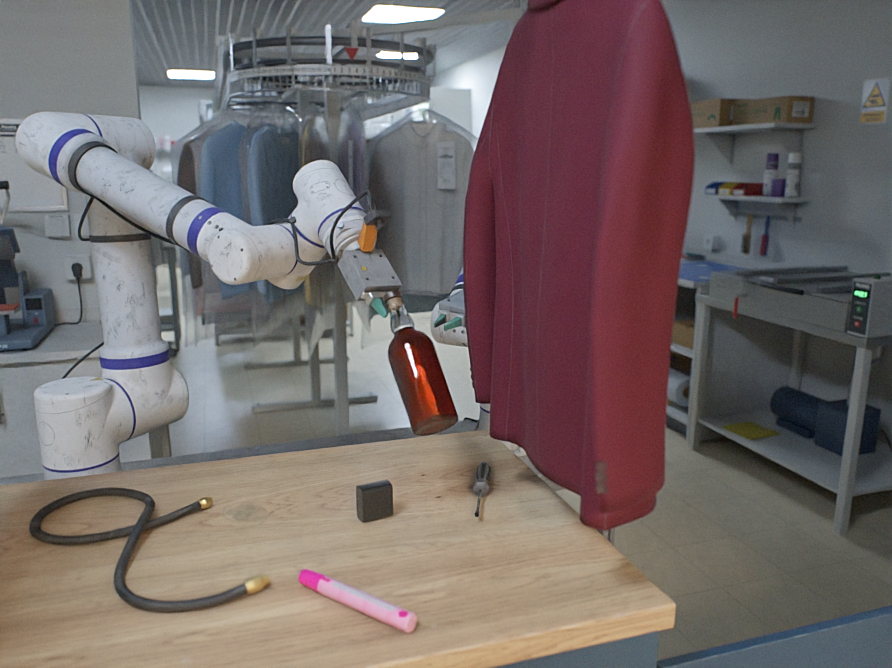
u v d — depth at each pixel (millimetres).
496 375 1246
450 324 1305
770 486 3453
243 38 7240
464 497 1284
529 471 1394
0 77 2585
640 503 974
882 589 2609
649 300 856
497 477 1367
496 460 1446
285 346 6154
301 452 1487
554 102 1000
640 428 890
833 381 3849
